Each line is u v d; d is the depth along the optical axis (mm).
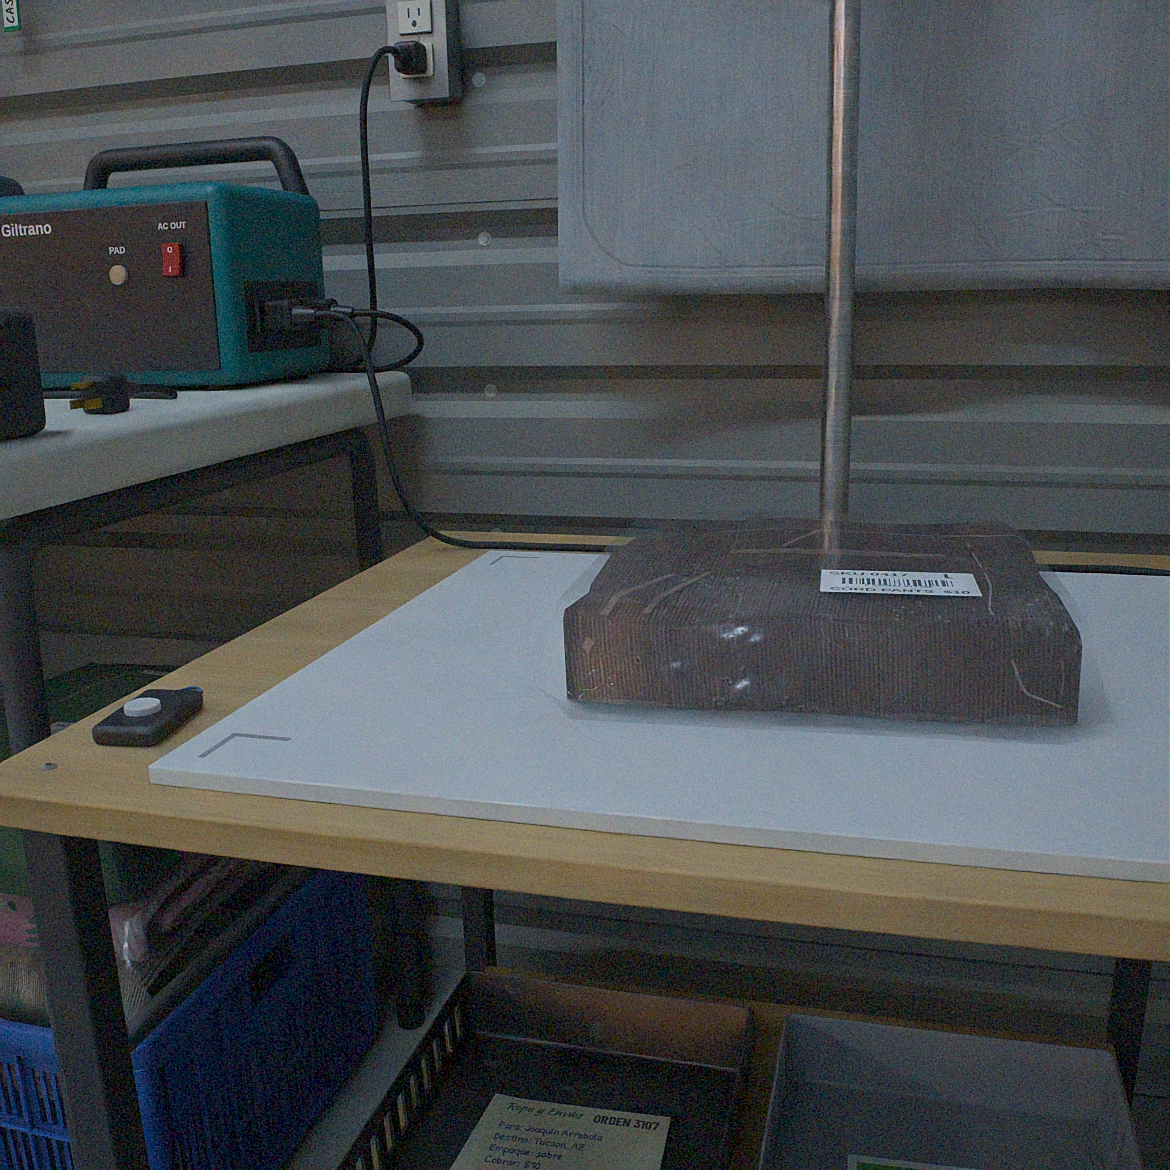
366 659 669
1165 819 443
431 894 1354
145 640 1395
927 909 412
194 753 534
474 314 1165
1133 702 570
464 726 561
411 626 734
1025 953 1178
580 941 1330
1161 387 1035
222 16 1158
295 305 979
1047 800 463
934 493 1092
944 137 964
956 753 513
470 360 1180
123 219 939
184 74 1186
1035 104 951
